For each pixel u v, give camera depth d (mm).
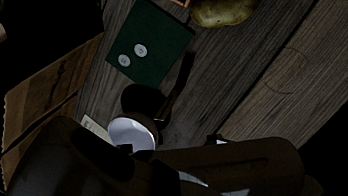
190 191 131
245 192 175
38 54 427
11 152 470
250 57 455
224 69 482
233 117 523
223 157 215
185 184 137
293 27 407
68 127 124
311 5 382
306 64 428
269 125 506
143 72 532
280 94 469
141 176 125
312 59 420
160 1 455
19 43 407
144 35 492
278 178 176
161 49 496
